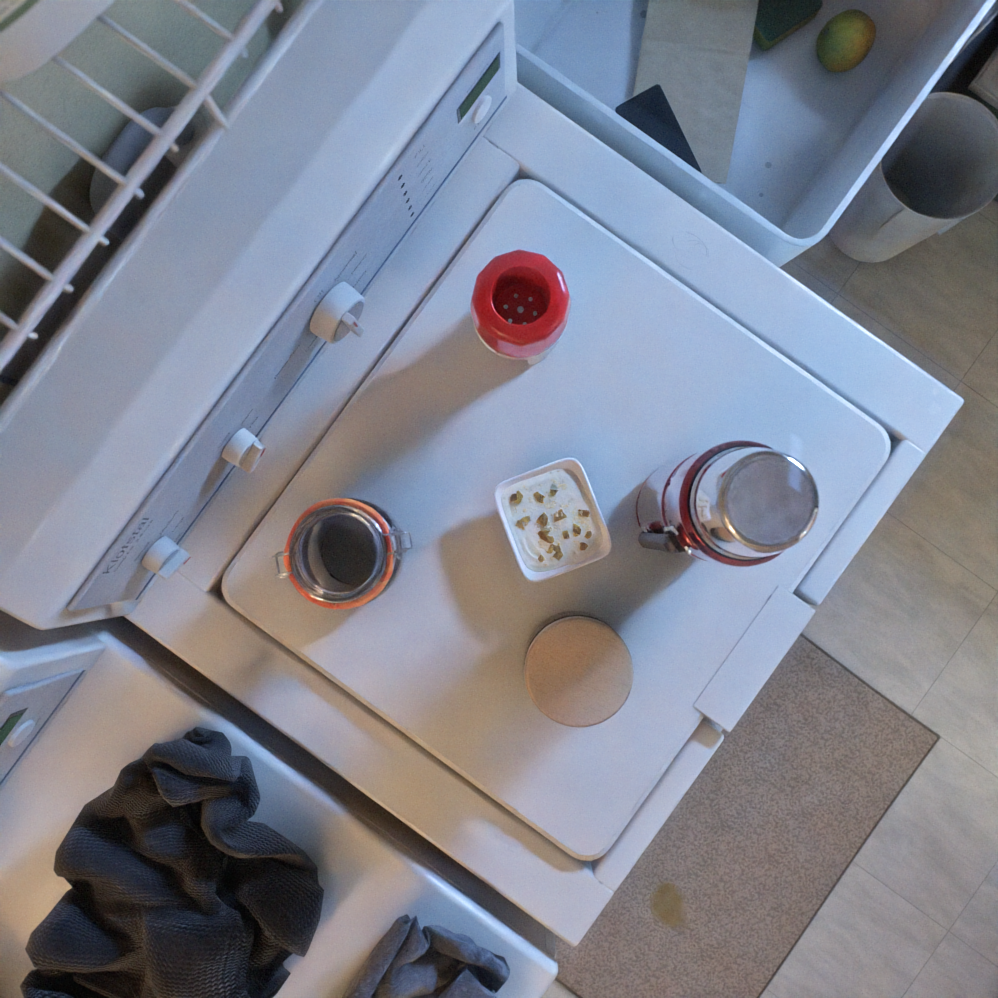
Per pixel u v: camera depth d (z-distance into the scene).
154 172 0.955
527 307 0.850
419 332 0.922
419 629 0.911
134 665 0.924
